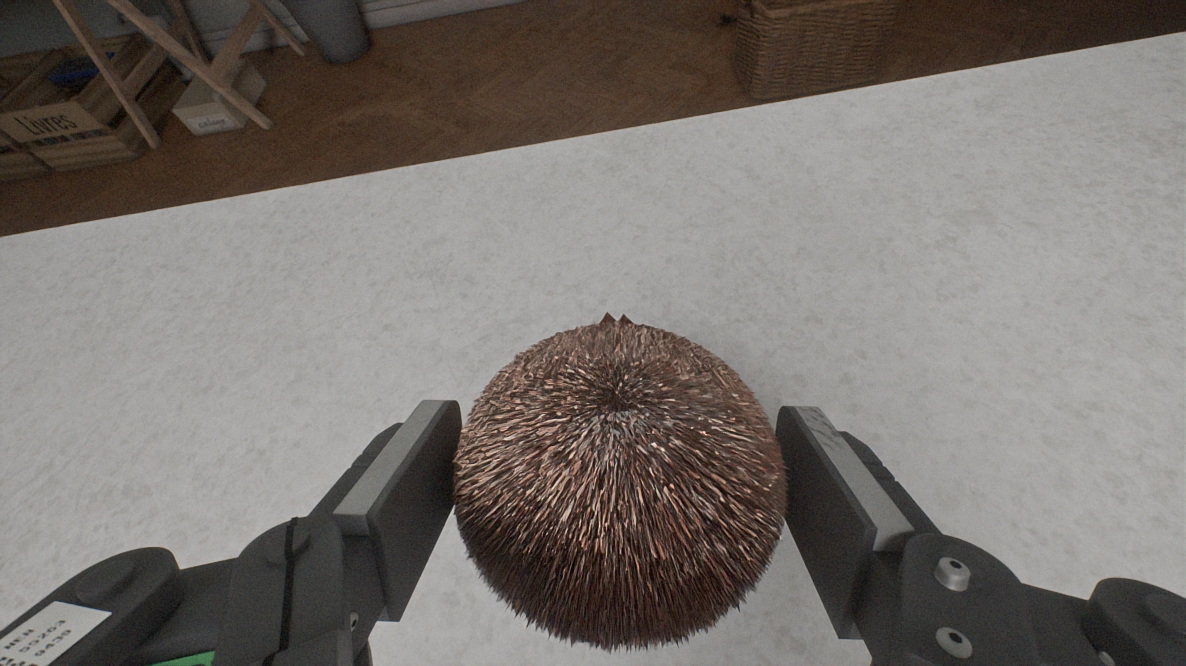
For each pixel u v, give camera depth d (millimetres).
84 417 292
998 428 222
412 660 201
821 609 193
